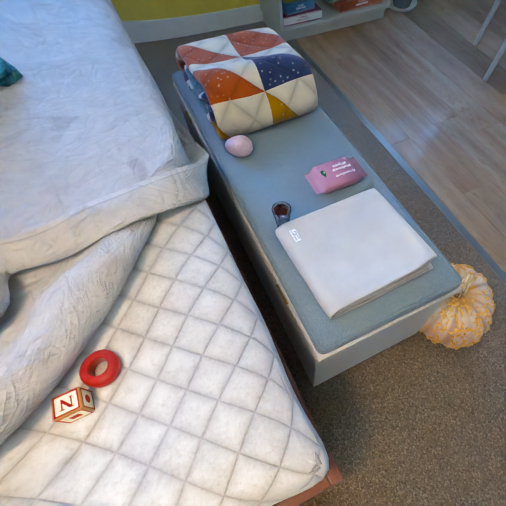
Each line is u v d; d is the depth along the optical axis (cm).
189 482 44.4
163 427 47.9
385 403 109.3
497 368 116.0
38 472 46.1
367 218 85.2
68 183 70.4
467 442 104.4
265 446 47.2
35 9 96.1
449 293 83.4
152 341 54.6
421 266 78.8
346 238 82.5
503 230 145.4
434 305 89.7
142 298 58.2
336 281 75.6
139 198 61.6
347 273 77.5
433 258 78.7
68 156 74.1
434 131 175.8
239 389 50.3
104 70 87.6
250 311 59.4
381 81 196.3
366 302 76.2
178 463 45.2
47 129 77.8
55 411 46.4
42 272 58.1
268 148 100.6
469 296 108.5
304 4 205.1
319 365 82.7
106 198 59.8
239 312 57.9
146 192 62.4
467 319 105.3
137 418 49.0
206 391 50.0
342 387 111.3
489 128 178.9
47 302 51.5
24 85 83.7
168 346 53.9
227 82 92.1
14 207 66.8
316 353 75.0
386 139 171.4
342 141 102.9
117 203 60.1
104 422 48.8
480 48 216.9
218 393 49.7
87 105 81.8
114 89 84.3
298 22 208.7
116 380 51.9
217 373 51.3
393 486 98.0
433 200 152.0
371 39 219.4
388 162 163.3
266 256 84.8
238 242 138.0
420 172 160.7
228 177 94.9
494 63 192.5
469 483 99.0
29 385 46.2
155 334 55.0
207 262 61.7
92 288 52.4
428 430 105.8
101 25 96.3
